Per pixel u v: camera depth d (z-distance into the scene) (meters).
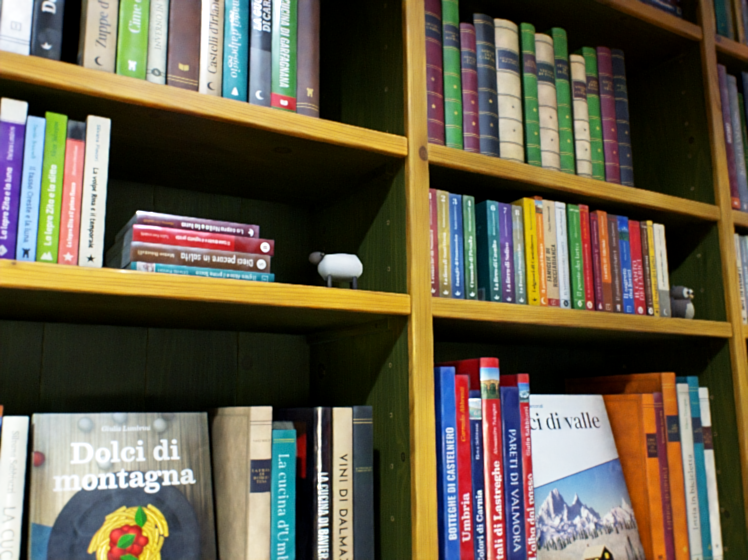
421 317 0.927
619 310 1.155
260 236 1.149
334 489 0.856
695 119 1.373
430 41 1.035
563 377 1.441
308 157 0.966
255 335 1.118
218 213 1.118
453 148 1.007
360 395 1.015
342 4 1.168
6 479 0.679
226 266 0.834
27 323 0.955
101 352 0.997
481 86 1.081
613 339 1.291
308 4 0.935
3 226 0.712
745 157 1.419
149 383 1.024
